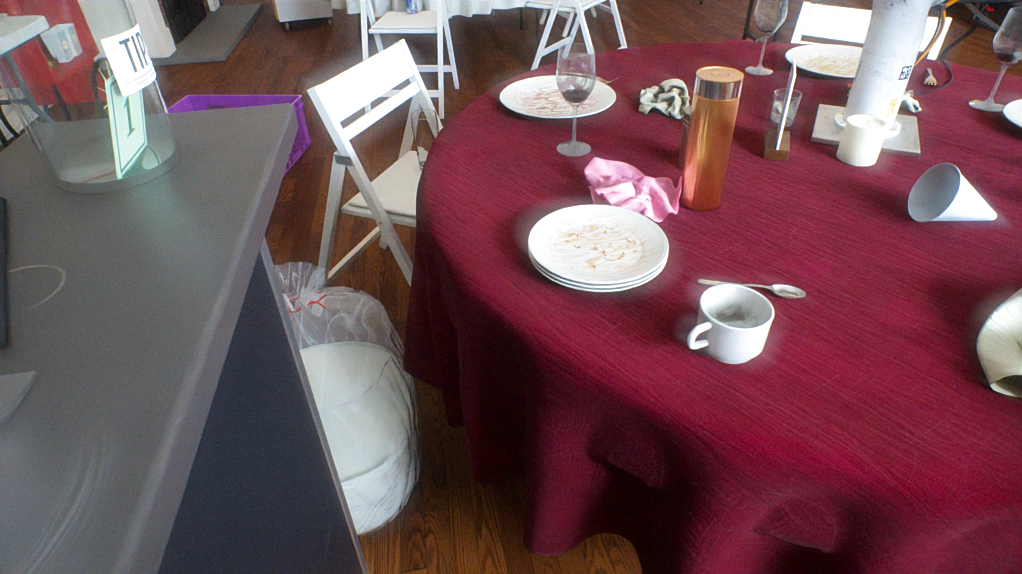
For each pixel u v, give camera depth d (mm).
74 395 301
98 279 381
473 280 882
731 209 1035
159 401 297
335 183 1657
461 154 1216
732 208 1037
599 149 1239
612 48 4382
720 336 712
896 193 1065
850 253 921
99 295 367
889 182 1098
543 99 1454
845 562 672
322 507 848
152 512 254
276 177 524
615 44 4461
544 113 1382
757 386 706
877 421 659
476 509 1428
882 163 1160
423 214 1055
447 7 3603
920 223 984
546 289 864
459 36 4736
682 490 715
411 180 1830
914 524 604
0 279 373
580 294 856
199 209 451
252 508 574
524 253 940
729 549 715
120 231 428
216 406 517
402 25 3313
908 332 776
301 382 816
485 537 1371
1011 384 697
